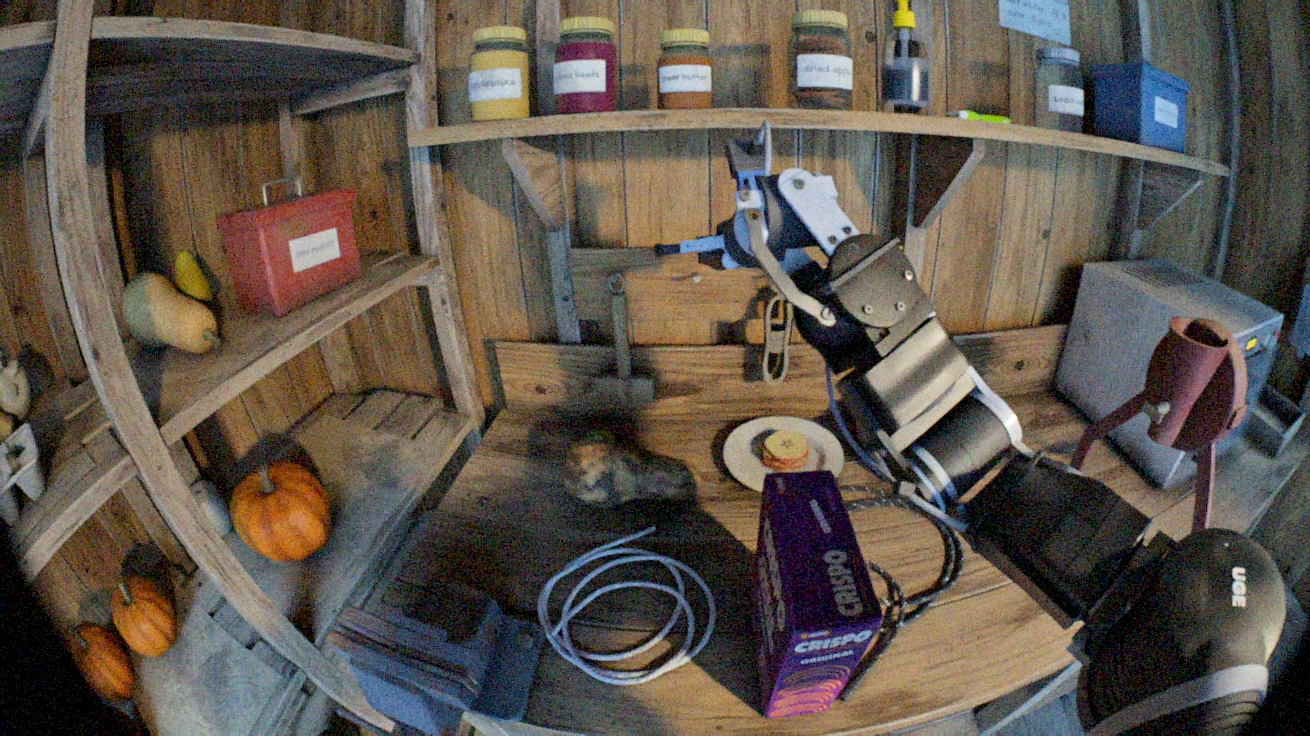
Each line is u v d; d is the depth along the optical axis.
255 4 0.538
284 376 0.681
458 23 0.670
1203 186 0.647
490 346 0.829
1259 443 0.300
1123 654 0.071
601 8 0.660
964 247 0.733
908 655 0.302
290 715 0.255
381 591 0.633
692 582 0.438
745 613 0.391
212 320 0.305
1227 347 0.215
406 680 0.193
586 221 0.754
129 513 0.215
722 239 0.411
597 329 0.806
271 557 0.316
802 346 0.714
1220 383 0.225
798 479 0.347
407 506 0.511
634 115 0.475
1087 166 0.674
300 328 0.381
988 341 0.698
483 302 0.804
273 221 0.391
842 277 0.258
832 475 0.349
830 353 0.310
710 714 0.270
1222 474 0.313
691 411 0.755
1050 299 0.751
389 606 0.346
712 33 0.664
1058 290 0.745
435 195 0.656
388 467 0.582
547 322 0.807
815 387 0.733
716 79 0.683
